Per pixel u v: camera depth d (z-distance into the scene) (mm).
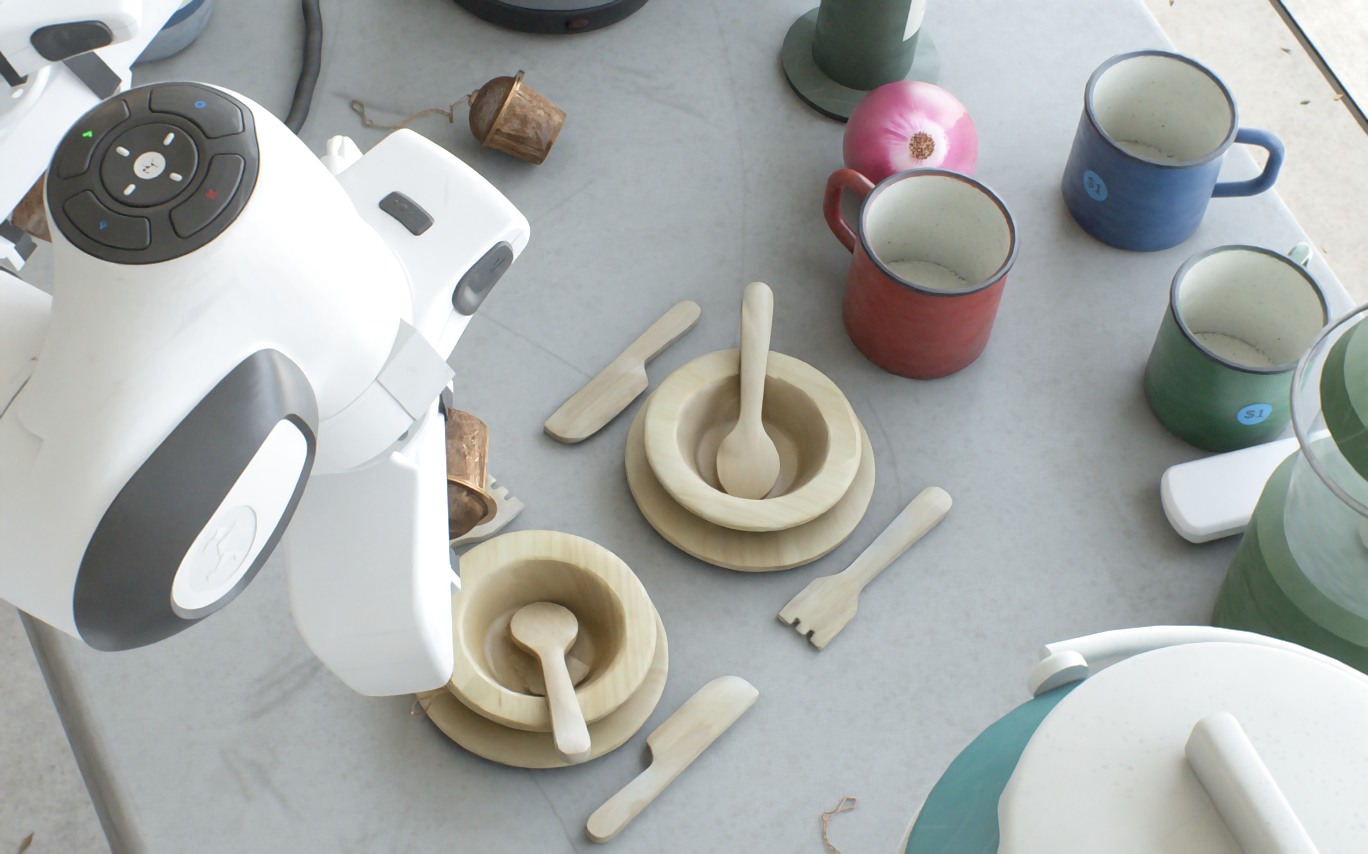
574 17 1851
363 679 1196
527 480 1676
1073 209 1815
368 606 1160
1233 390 1685
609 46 1864
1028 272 1795
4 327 1039
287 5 1858
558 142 1817
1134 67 1802
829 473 1654
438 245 1140
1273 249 1718
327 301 1052
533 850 1547
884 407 1728
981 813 1138
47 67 1345
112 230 994
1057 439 1727
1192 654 1136
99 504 1004
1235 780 1077
